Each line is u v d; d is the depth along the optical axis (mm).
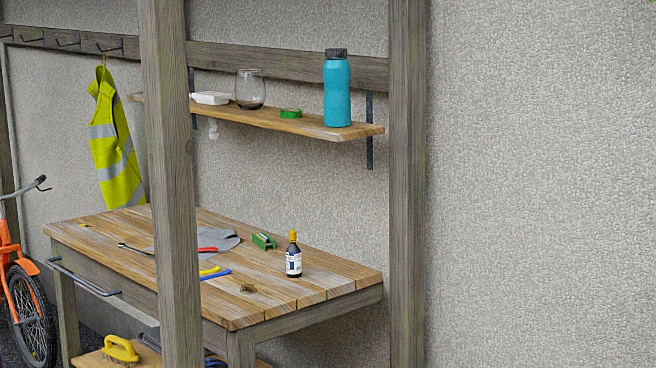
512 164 2138
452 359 2416
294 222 2872
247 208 3071
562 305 2096
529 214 2125
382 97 2449
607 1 1867
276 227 2955
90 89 3408
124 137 3440
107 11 3620
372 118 2379
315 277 2347
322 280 2323
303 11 2649
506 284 2220
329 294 2266
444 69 2254
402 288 2351
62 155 4234
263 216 3004
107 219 2940
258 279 2341
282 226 2928
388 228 2525
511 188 2154
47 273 4642
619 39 1860
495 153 2173
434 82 2289
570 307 2079
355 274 2364
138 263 2489
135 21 3454
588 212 1995
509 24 2073
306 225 2824
